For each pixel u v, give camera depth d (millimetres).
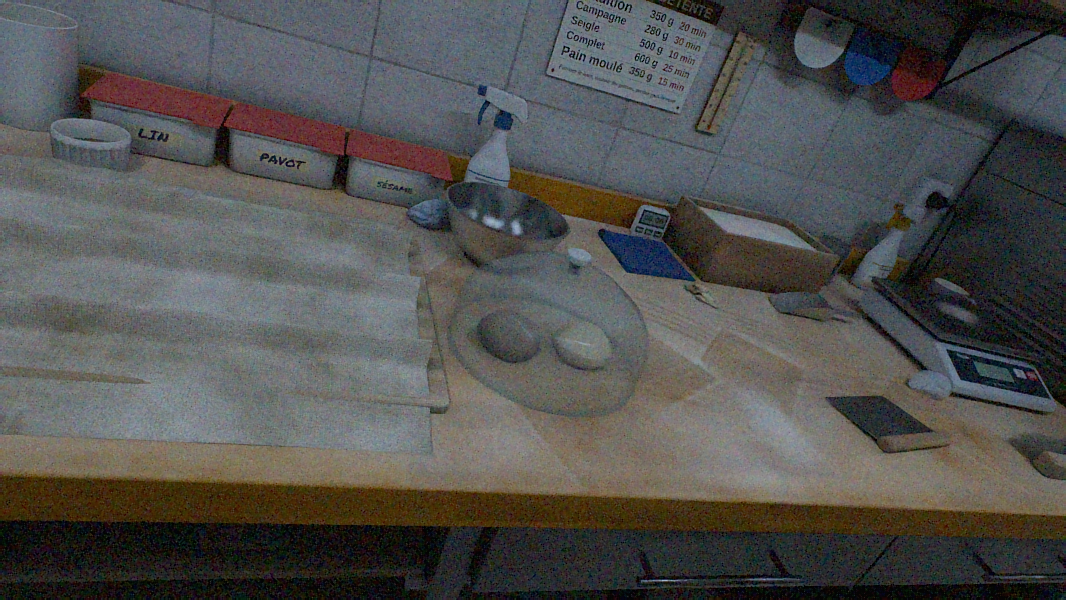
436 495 580
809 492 750
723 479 719
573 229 1272
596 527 662
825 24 1213
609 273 1134
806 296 1276
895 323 1267
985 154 1548
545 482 625
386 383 658
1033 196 1423
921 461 900
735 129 1351
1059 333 1336
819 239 1457
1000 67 1425
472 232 921
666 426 775
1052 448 1005
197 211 809
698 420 809
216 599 874
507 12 1121
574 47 1174
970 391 1127
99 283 653
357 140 1085
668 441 749
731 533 782
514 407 712
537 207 1073
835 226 1559
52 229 656
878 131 1439
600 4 1145
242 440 550
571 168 1310
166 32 1019
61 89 913
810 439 856
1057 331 1340
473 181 1159
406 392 656
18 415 503
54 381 533
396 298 795
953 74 1406
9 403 507
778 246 1247
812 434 869
